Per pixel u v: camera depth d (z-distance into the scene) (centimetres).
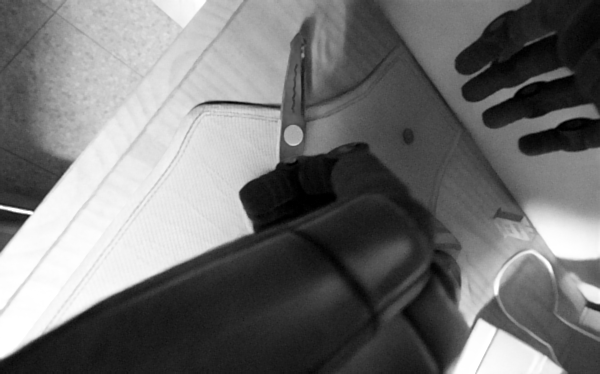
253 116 19.7
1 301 16.8
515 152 29.9
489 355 33.2
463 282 34.7
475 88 13.9
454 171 30.7
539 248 42.5
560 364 52.2
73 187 17.5
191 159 18.3
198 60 17.8
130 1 76.7
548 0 7.7
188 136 18.0
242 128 19.5
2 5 66.0
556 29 7.3
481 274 36.3
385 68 24.3
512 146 29.3
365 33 23.0
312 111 21.7
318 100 21.9
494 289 38.1
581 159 25.5
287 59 20.3
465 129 30.6
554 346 50.8
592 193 28.5
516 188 35.8
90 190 17.9
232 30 18.4
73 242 16.2
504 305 40.2
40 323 15.9
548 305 47.0
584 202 30.5
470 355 34.7
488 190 34.2
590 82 6.1
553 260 45.3
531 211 38.6
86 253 16.5
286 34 20.0
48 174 74.3
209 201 19.2
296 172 8.3
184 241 18.9
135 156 16.9
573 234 37.5
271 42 19.6
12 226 54.4
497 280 37.6
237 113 19.2
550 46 11.3
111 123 17.9
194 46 19.4
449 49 23.4
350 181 5.7
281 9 19.6
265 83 19.9
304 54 20.9
